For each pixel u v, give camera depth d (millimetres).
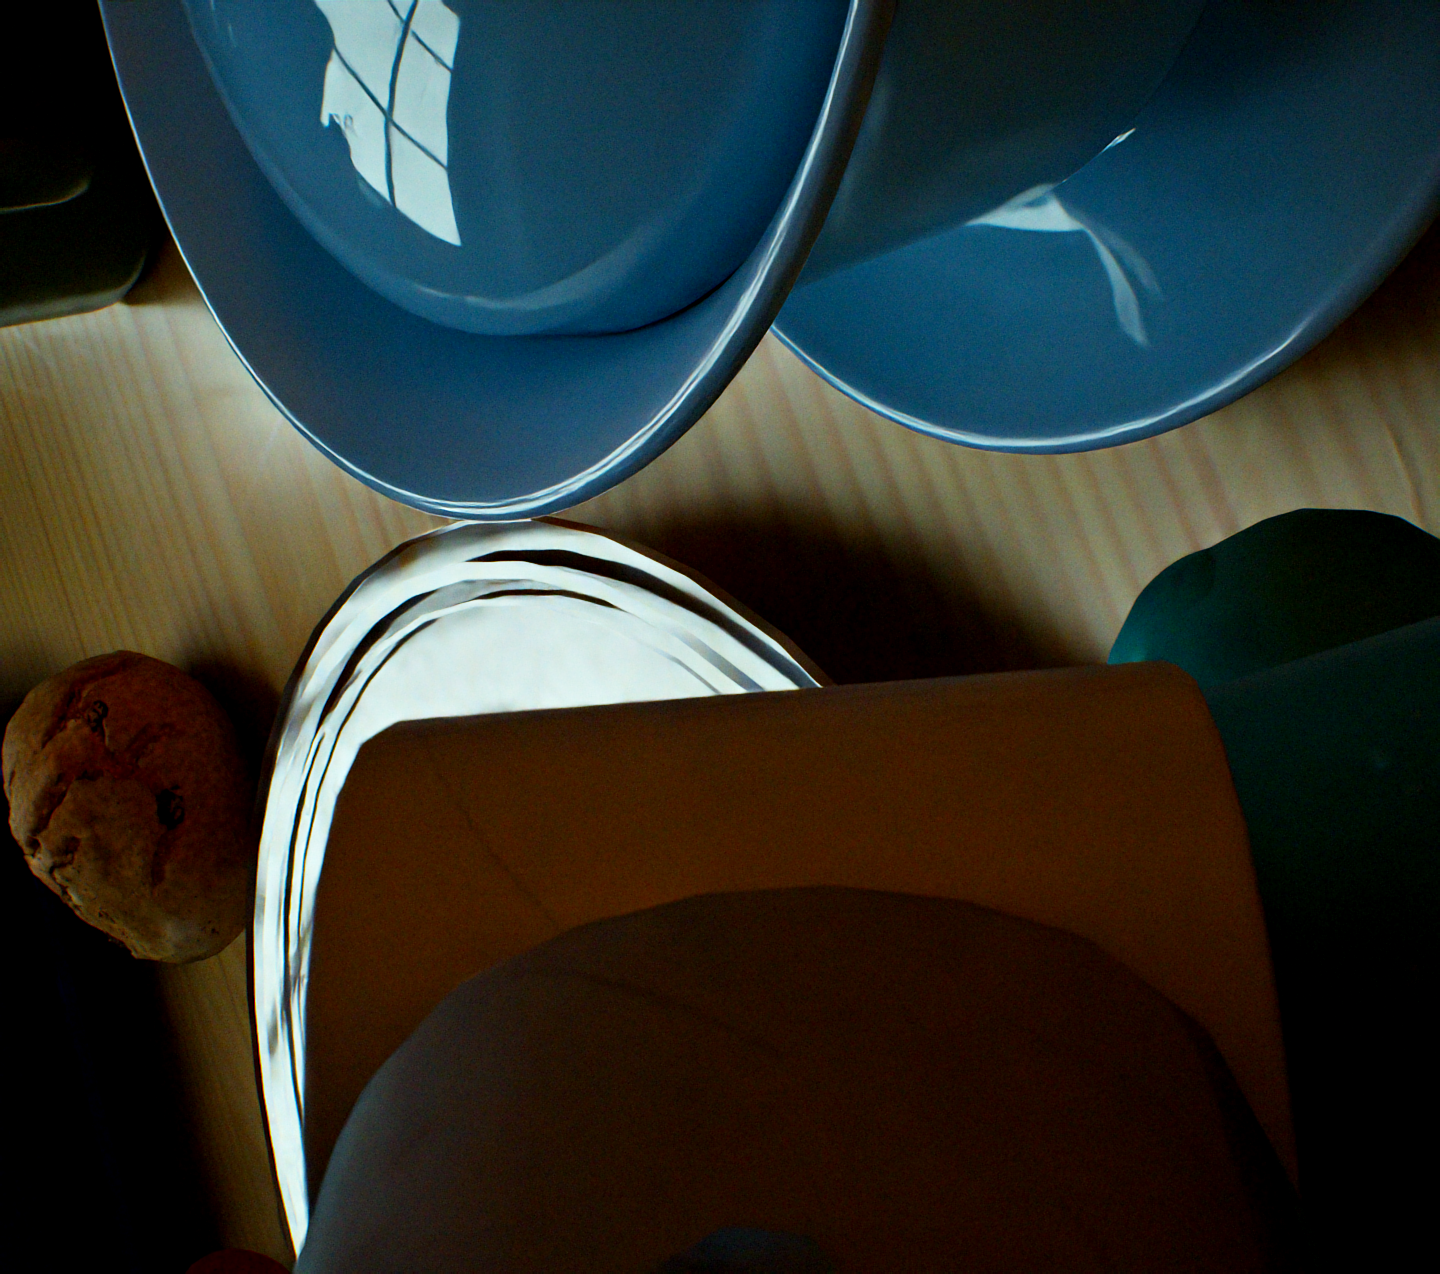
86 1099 405
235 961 378
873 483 223
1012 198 161
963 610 215
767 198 133
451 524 257
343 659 289
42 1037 418
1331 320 156
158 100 178
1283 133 163
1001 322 187
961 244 191
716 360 123
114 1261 418
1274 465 182
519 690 258
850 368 198
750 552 241
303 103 142
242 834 345
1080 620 203
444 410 157
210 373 342
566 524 238
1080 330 180
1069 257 182
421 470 154
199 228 175
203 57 157
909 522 219
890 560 223
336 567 320
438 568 264
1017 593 209
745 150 128
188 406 351
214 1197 406
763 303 119
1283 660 83
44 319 355
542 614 249
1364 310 172
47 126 304
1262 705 51
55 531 407
